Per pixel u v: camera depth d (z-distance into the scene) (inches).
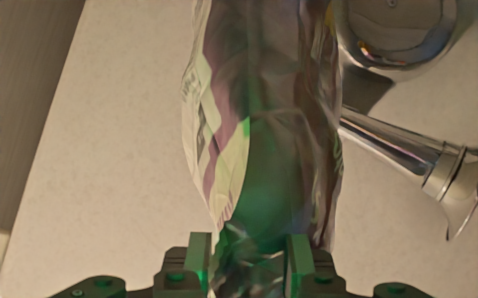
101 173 32.53
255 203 9.99
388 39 31.47
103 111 33.03
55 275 31.76
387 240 31.71
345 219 31.92
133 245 31.93
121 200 32.29
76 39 33.78
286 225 10.49
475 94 32.79
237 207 9.81
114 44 33.59
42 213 32.26
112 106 33.07
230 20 11.84
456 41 33.26
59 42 52.00
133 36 33.64
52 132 32.93
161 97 33.09
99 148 32.73
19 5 43.74
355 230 31.83
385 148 29.60
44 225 32.17
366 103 32.83
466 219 27.99
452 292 31.24
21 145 49.88
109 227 32.09
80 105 33.11
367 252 31.64
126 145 32.73
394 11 31.67
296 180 10.62
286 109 11.08
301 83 11.90
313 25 12.85
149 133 32.80
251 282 10.82
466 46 33.21
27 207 32.36
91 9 33.95
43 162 32.68
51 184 32.49
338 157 13.54
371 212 31.95
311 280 8.93
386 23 31.58
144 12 33.84
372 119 29.92
